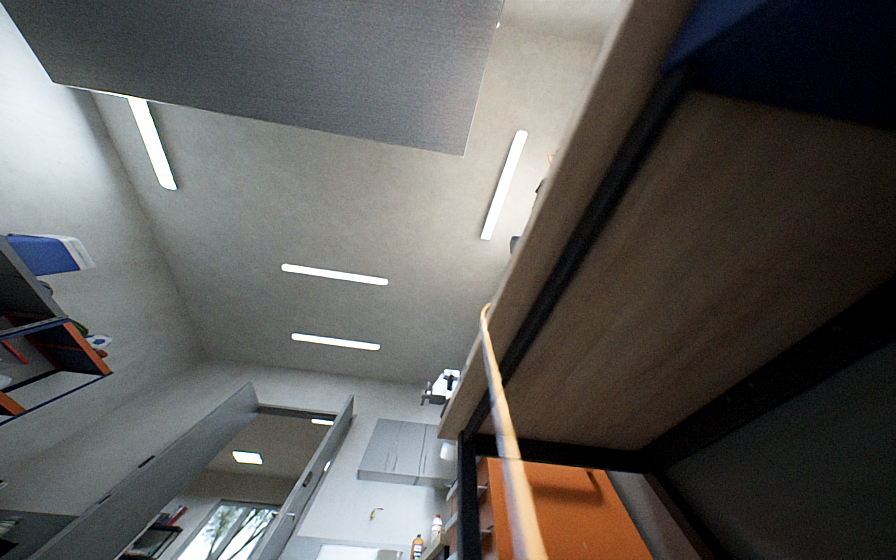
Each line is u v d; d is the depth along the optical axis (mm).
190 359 3072
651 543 609
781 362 444
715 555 457
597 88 254
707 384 504
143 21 1017
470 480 516
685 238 338
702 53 208
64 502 1735
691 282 375
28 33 1061
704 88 246
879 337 355
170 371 2863
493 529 593
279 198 2118
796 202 308
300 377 3229
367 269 2476
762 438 471
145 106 1753
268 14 984
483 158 1897
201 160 1974
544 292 375
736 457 500
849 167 285
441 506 2078
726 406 504
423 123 1197
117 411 2413
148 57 1092
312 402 2881
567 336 445
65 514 1679
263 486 5314
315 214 2184
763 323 413
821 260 349
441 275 2484
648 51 238
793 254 345
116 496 1497
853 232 326
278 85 1131
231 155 1946
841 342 386
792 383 425
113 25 1030
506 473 202
